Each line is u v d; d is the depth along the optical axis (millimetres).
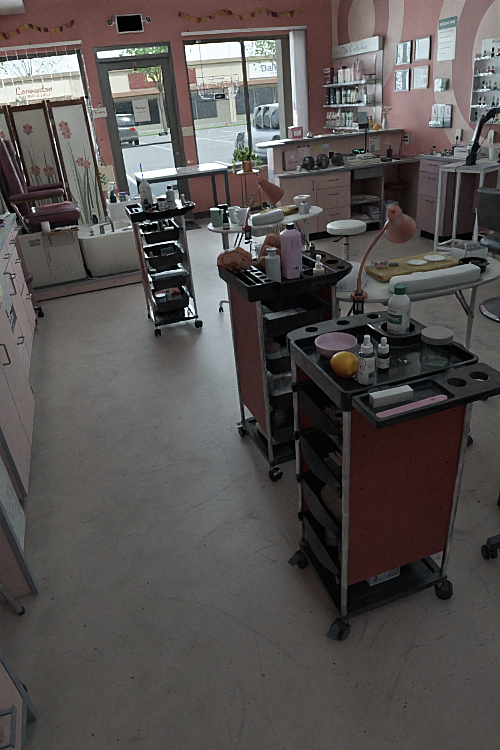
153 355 3474
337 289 2245
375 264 2414
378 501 1349
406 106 5825
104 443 2599
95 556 1934
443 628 1547
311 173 5373
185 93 6693
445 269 2201
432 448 1327
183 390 3012
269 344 2147
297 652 1526
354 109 6848
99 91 6365
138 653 1565
